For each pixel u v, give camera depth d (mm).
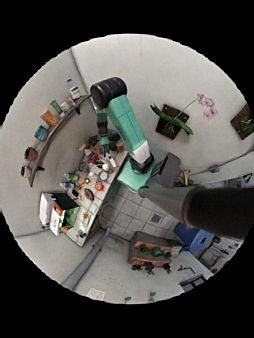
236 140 135
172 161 361
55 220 352
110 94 148
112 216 1369
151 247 850
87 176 790
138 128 277
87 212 690
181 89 197
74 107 314
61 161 564
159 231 1236
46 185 438
